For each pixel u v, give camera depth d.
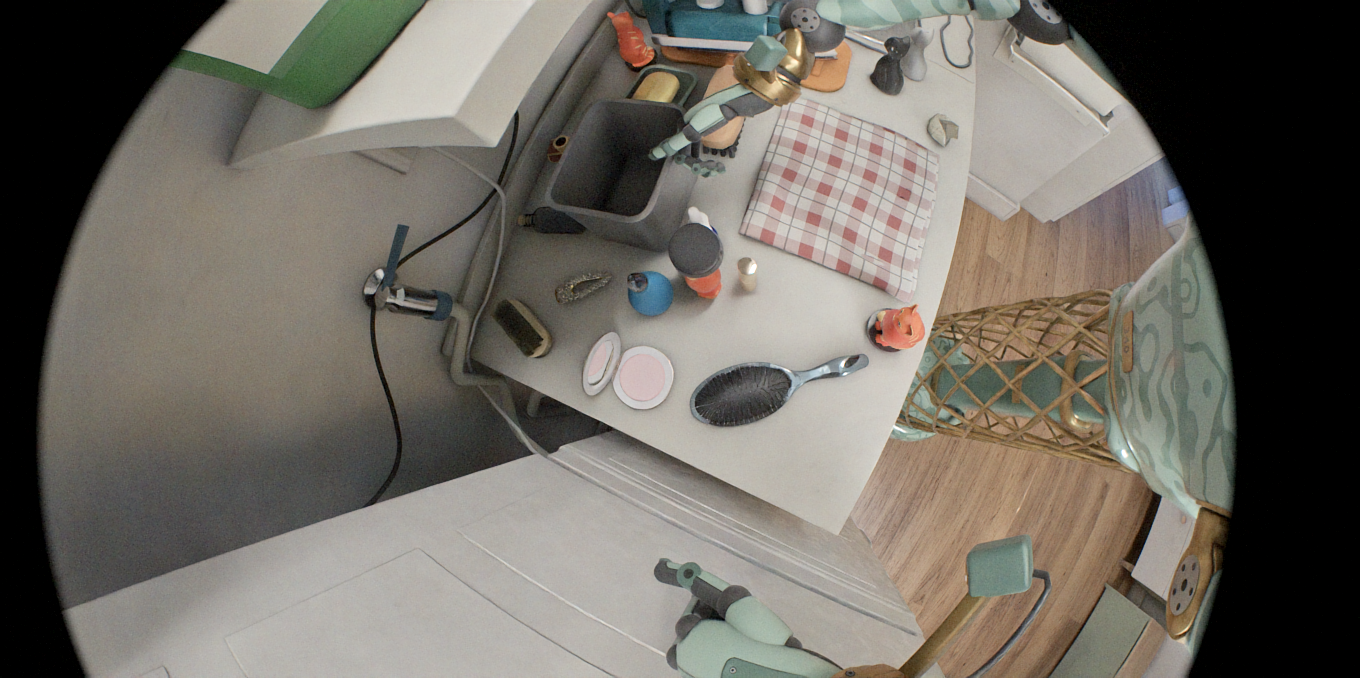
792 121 0.397
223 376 0.237
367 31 0.064
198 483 0.232
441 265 0.463
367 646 0.149
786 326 0.450
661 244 0.450
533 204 0.523
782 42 0.175
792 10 0.164
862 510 1.270
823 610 0.376
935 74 0.306
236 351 0.243
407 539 0.241
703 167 0.324
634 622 0.261
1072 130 0.323
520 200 0.511
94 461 0.096
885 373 0.421
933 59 0.297
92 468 0.093
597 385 0.494
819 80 0.367
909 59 0.289
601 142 0.407
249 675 0.092
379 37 0.070
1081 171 0.462
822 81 0.366
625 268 0.497
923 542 1.207
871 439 0.436
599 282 0.497
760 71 0.211
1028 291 0.948
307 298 0.302
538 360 0.549
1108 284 0.751
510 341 0.559
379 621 0.167
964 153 0.328
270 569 0.150
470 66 0.070
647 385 0.500
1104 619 0.770
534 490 0.395
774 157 0.415
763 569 0.426
